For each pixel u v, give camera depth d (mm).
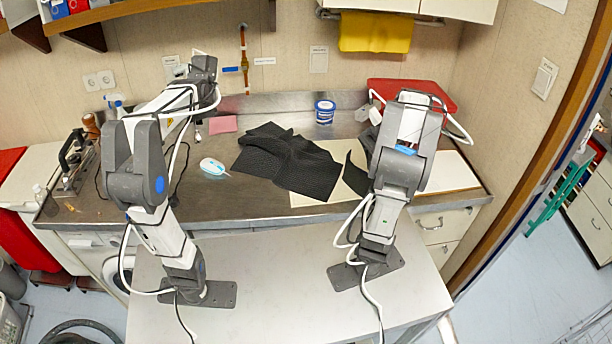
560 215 2037
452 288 1343
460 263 1298
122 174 380
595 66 528
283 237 796
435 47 1190
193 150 1109
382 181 454
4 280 1197
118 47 1013
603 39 479
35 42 819
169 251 504
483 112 1087
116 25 950
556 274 1626
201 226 858
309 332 603
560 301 1467
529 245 1834
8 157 1100
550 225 1963
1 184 974
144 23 973
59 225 796
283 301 659
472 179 1019
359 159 1089
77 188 927
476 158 1164
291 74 1222
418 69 1260
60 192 905
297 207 916
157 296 631
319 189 970
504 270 1698
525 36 781
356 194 960
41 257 1272
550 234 1895
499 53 933
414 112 449
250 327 606
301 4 1024
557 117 692
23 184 965
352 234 808
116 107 1100
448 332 1420
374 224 573
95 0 641
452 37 1159
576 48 583
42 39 860
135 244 976
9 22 635
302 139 1155
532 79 789
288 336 595
